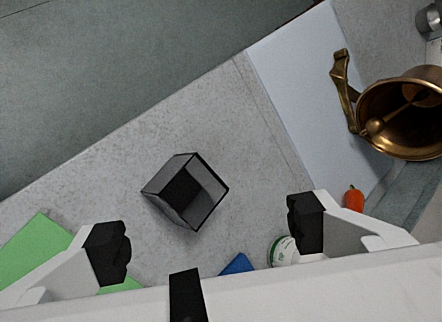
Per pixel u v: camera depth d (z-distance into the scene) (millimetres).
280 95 588
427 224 641
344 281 60
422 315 52
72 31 1193
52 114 1154
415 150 639
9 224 354
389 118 651
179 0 1446
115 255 102
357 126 679
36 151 1125
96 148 407
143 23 1350
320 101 651
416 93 681
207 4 1530
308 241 105
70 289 94
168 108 463
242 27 1650
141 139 440
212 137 506
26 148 1108
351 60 713
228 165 523
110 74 1272
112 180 418
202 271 494
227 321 56
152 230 449
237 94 534
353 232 91
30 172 1115
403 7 846
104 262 101
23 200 361
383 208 750
